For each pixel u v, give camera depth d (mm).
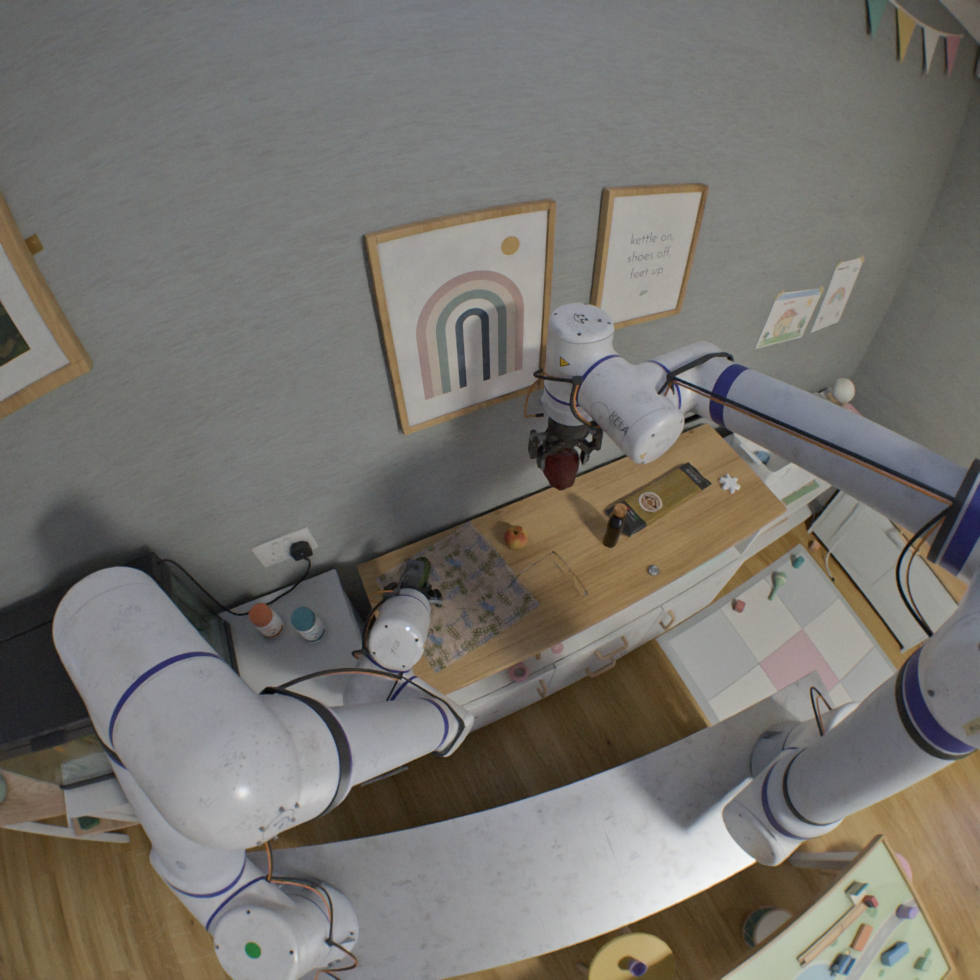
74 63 288
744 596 1915
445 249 716
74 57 282
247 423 805
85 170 392
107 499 755
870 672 1622
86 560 821
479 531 1291
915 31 574
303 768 327
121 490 759
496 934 697
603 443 1369
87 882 1137
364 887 758
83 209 424
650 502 1305
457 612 1148
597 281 895
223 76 399
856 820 1258
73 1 228
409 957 665
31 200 373
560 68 554
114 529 809
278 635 1083
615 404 642
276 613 1078
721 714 1611
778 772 599
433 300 780
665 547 1237
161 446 745
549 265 815
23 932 888
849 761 413
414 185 627
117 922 1060
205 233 540
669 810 836
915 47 618
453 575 1210
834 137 816
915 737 312
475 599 1168
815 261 1161
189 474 818
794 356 1525
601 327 664
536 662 1360
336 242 644
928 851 1084
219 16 338
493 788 1513
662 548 1236
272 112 463
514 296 844
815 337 1498
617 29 521
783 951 730
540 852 804
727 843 772
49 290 463
